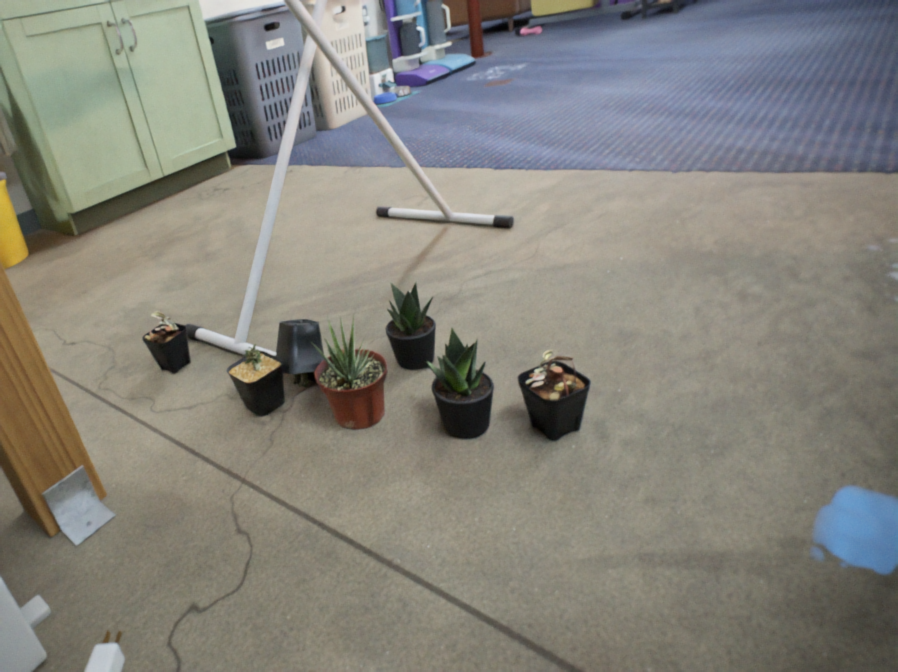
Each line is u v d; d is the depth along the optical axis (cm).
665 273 105.3
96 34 202.3
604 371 84.8
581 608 55.1
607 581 56.9
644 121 191.1
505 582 59.0
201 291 142.5
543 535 62.9
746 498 61.9
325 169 223.0
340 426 86.3
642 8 415.8
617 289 103.9
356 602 60.4
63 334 136.8
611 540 60.7
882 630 49.2
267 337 115.1
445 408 76.8
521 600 57.0
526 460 72.8
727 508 61.3
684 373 80.9
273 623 60.2
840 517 58.2
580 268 113.5
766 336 84.3
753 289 95.3
